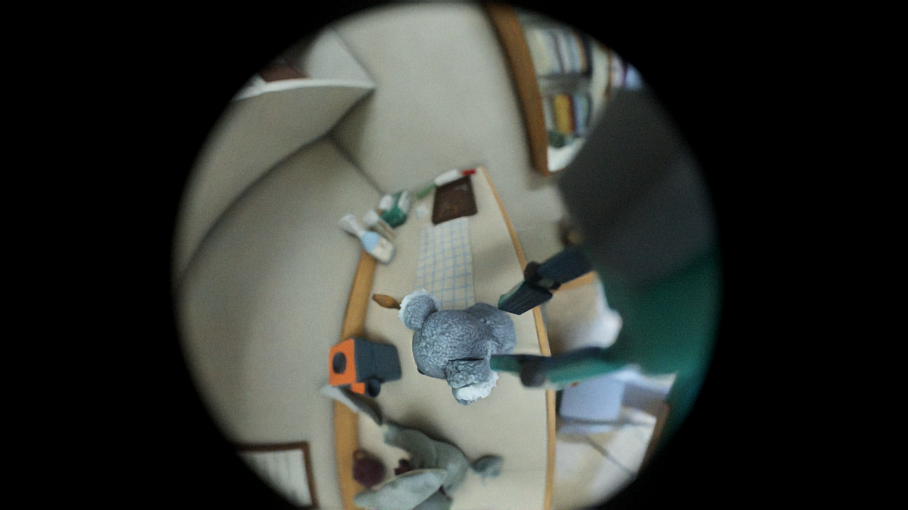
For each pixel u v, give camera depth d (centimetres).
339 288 44.5
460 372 12.6
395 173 65.9
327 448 20.0
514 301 11.1
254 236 21.1
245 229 18.7
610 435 36.7
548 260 7.9
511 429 18.9
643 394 24.9
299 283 32.2
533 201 80.5
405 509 5.1
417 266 48.0
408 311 17.4
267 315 22.2
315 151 37.9
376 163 59.8
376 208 69.8
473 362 13.7
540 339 24.9
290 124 15.6
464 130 49.4
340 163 50.1
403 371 33.7
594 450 36.5
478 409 23.2
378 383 24.4
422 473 9.5
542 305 102.3
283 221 29.0
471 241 43.3
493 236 40.7
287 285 28.8
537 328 26.1
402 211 64.0
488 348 20.0
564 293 99.1
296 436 15.6
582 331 81.4
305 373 26.3
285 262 29.1
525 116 40.6
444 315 17.0
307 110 16.2
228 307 13.6
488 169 65.6
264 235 23.7
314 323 33.6
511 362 7.9
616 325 69.7
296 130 19.8
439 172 67.3
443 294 39.0
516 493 10.4
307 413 21.5
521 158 58.8
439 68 27.0
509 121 44.3
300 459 12.1
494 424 20.6
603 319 76.6
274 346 21.6
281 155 23.3
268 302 23.1
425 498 6.9
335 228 46.7
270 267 24.9
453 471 13.7
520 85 28.7
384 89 31.9
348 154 53.0
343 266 47.7
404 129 47.8
